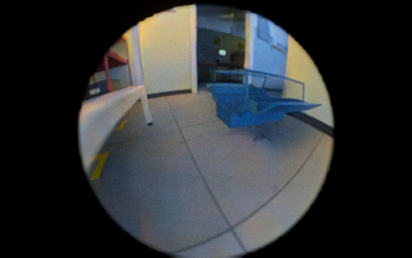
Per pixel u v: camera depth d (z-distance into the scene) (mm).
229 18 2748
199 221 167
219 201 206
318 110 470
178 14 822
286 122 572
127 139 418
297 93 589
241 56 1940
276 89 2269
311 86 473
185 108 798
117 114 146
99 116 93
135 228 135
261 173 267
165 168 288
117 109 148
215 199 211
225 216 175
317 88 437
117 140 408
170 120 596
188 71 1294
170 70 1190
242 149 364
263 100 403
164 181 249
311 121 534
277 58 1802
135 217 156
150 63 1039
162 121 586
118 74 917
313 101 490
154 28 823
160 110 774
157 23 800
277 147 366
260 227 145
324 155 291
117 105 149
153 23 780
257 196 208
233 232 146
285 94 684
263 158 319
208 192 226
